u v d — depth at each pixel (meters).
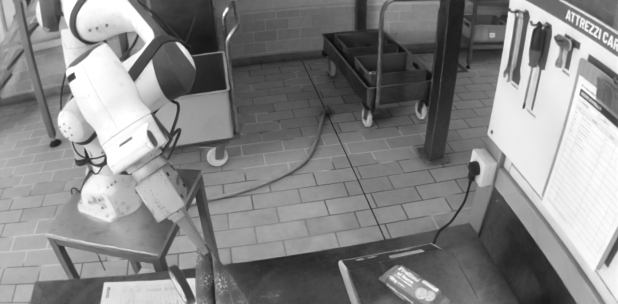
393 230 2.236
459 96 3.387
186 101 2.386
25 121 3.275
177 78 0.658
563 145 0.776
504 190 1.094
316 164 2.703
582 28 0.693
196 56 2.824
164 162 0.619
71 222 1.243
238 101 3.367
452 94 2.455
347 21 3.851
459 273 0.939
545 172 0.884
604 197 0.666
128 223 1.245
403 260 0.980
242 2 3.586
